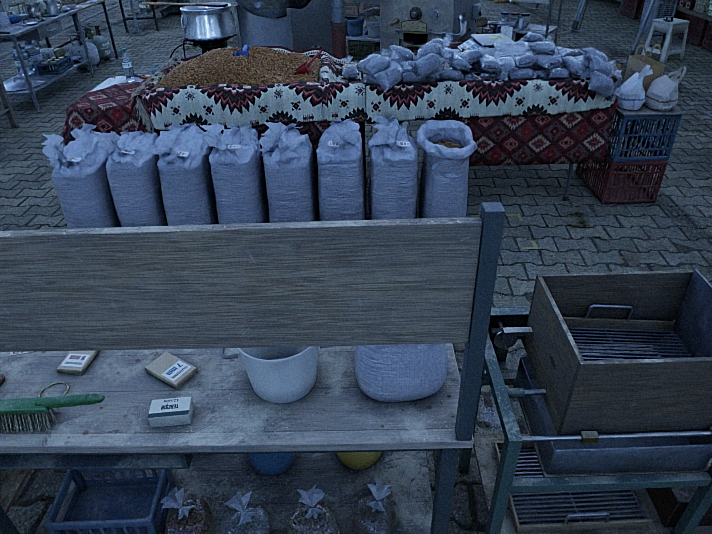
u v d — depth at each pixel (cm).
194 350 132.2
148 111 318.3
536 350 144.2
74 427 113.4
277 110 317.4
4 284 86.7
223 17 548.0
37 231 82.3
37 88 565.6
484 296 86.9
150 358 130.4
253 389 120.2
